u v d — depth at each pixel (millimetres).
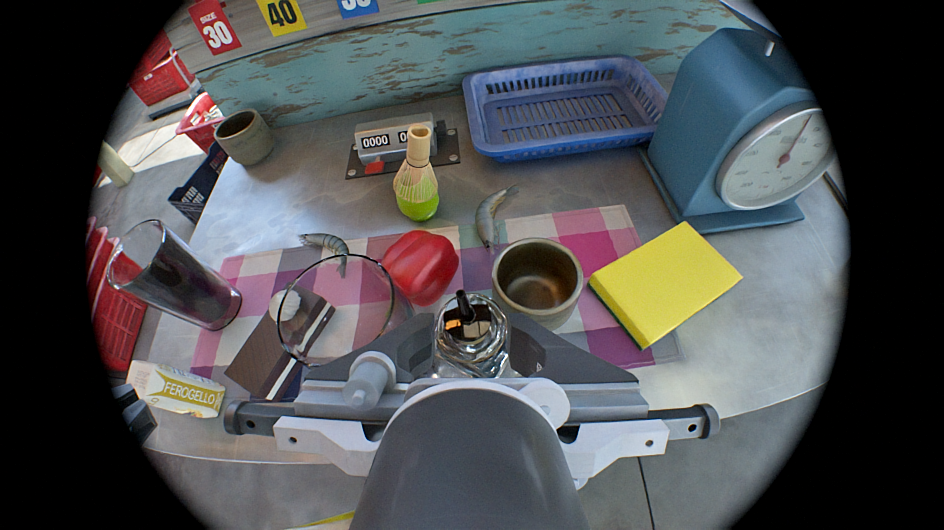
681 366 313
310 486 975
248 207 508
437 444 70
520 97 574
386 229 450
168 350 384
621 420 110
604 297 346
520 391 99
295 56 511
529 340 166
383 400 114
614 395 116
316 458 304
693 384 302
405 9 471
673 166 394
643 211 419
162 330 401
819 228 373
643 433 102
